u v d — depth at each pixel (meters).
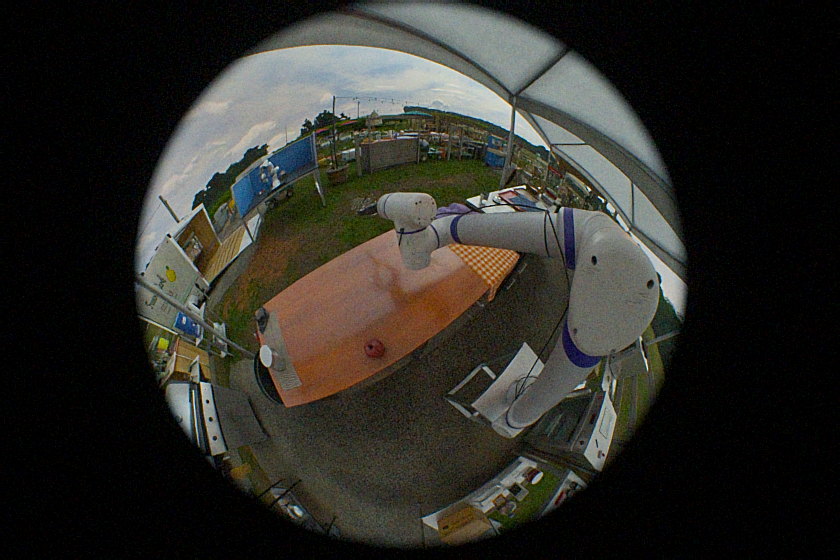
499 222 0.347
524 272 1.907
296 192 3.400
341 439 0.699
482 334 1.453
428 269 0.782
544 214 0.237
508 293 1.720
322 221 2.423
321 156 4.346
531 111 0.384
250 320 1.301
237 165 17.997
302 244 2.116
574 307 0.088
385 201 0.509
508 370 0.592
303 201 2.962
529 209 1.190
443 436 0.818
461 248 0.867
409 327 0.623
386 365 0.532
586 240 0.078
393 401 1.078
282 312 0.611
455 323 0.873
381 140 3.141
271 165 1.274
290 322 0.588
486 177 3.927
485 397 0.523
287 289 0.687
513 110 0.546
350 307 0.660
